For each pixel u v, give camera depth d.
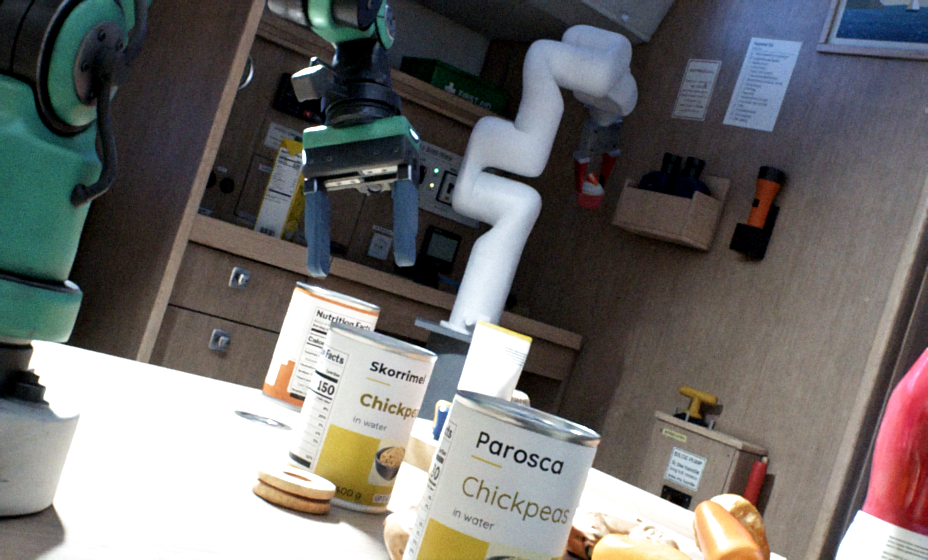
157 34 2.804
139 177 2.701
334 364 0.880
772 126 3.022
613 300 3.253
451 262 3.590
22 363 0.623
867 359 2.690
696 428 2.853
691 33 3.280
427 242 3.530
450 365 2.584
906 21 2.820
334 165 0.951
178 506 0.729
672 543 0.992
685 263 3.112
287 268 2.724
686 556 0.832
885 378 2.699
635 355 3.156
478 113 3.534
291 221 2.802
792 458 2.768
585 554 0.964
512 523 0.634
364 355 0.871
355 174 0.963
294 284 2.772
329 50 3.228
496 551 0.634
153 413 1.000
